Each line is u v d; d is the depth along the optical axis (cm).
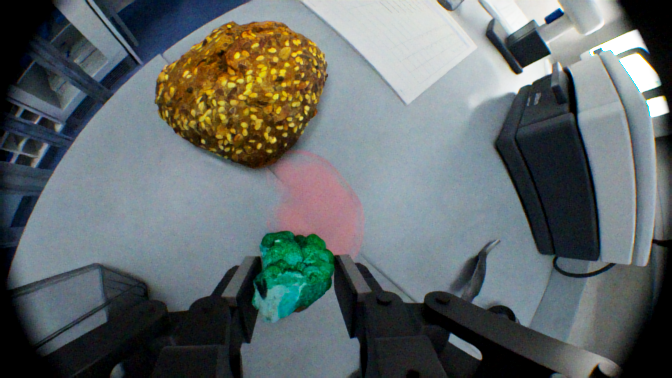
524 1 33.5
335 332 12.5
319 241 9.1
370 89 14.7
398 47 15.7
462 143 17.2
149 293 9.3
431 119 16.3
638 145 5.3
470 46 19.7
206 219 11.0
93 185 8.5
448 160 16.4
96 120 8.7
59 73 19.7
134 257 9.2
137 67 78.3
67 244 7.3
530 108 16.3
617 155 7.3
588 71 10.1
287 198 12.4
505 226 18.7
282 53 9.0
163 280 9.7
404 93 15.3
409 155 15.2
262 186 12.1
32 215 6.0
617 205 8.6
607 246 10.7
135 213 9.5
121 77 73.8
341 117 13.8
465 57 19.0
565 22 12.4
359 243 13.5
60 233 7.1
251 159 10.2
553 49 37.5
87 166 8.4
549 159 13.6
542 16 32.7
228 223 11.3
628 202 7.4
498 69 21.9
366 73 14.8
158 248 9.9
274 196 12.2
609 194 9.1
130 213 9.4
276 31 8.8
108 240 8.7
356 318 6.1
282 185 12.4
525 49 19.7
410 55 16.0
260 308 6.4
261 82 8.6
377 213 14.0
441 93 17.0
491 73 20.9
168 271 9.9
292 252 7.7
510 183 19.5
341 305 7.9
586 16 9.1
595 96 8.3
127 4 64.4
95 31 40.7
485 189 17.8
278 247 7.9
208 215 11.0
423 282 14.8
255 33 8.4
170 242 10.1
